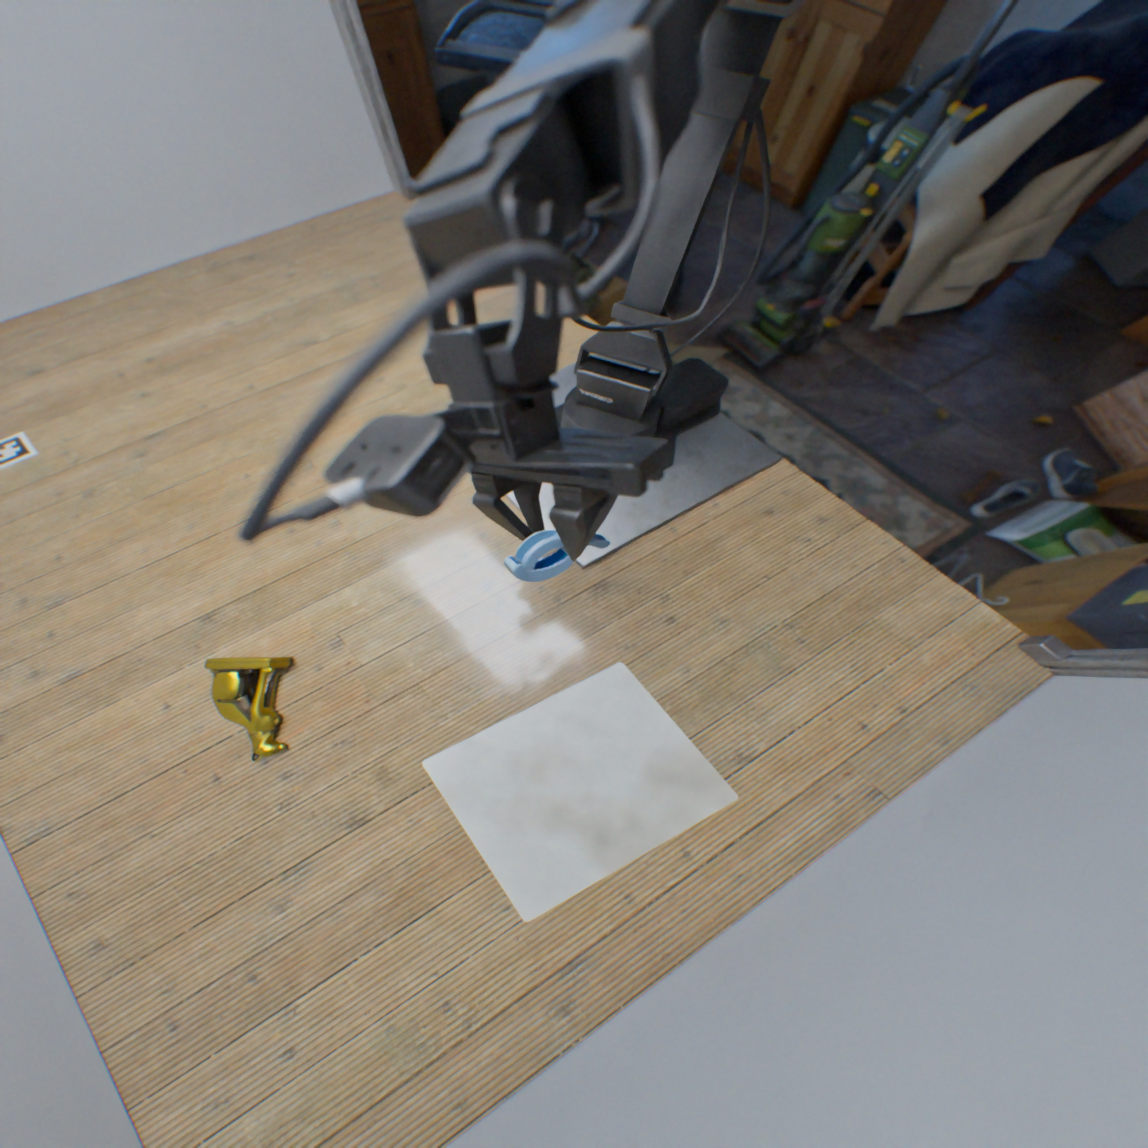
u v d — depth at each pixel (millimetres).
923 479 1590
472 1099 354
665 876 408
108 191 601
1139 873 262
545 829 419
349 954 387
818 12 1599
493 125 131
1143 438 1526
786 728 455
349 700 465
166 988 379
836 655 482
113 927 394
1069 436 1660
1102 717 386
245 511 546
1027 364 1788
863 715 459
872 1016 268
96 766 442
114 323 662
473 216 132
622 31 115
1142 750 336
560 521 228
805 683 471
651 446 191
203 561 522
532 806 426
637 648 485
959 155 1257
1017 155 1229
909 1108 222
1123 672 412
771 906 390
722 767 441
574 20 135
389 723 457
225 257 714
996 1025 233
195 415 600
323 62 598
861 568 519
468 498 553
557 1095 333
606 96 131
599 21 125
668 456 549
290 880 407
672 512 530
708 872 409
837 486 1564
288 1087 356
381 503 156
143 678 473
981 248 1490
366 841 418
